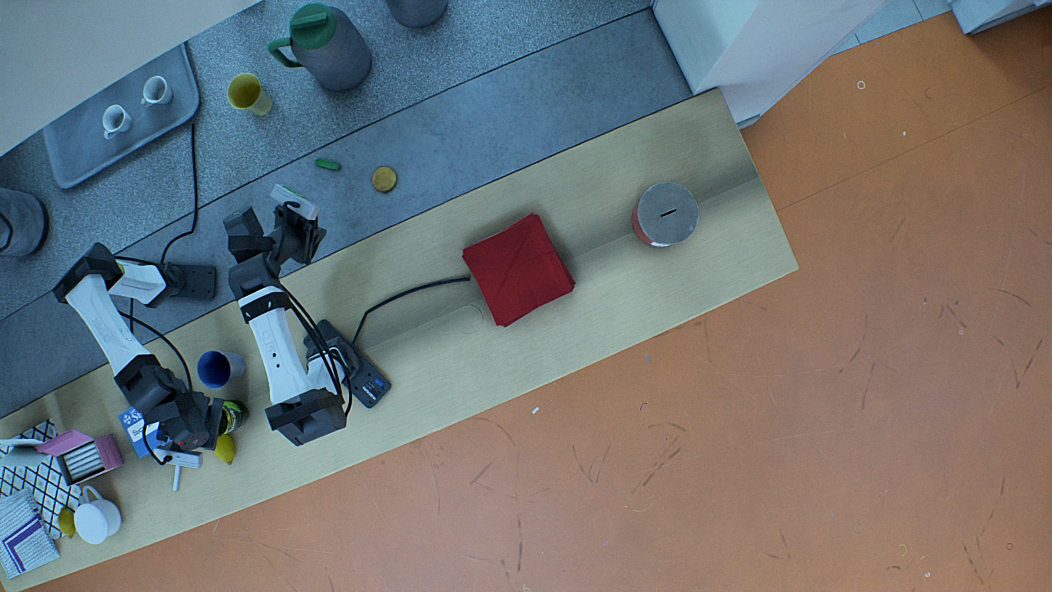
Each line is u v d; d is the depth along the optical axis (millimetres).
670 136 1681
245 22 1691
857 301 2578
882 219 2588
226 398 1661
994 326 2574
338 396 1315
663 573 2546
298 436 1272
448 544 2549
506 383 1662
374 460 2559
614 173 1678
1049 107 2604
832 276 2581
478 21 1690
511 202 1676
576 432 2563
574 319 1667
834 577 2543
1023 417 2562
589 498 2555
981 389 2566
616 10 1691
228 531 2549
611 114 1682
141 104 1639
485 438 2562
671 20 1594
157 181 1678
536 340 1665
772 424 2563
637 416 2565
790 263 1671
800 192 2591
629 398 2567
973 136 2599
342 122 1682
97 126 1679
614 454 2560
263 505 2553
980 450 2558
